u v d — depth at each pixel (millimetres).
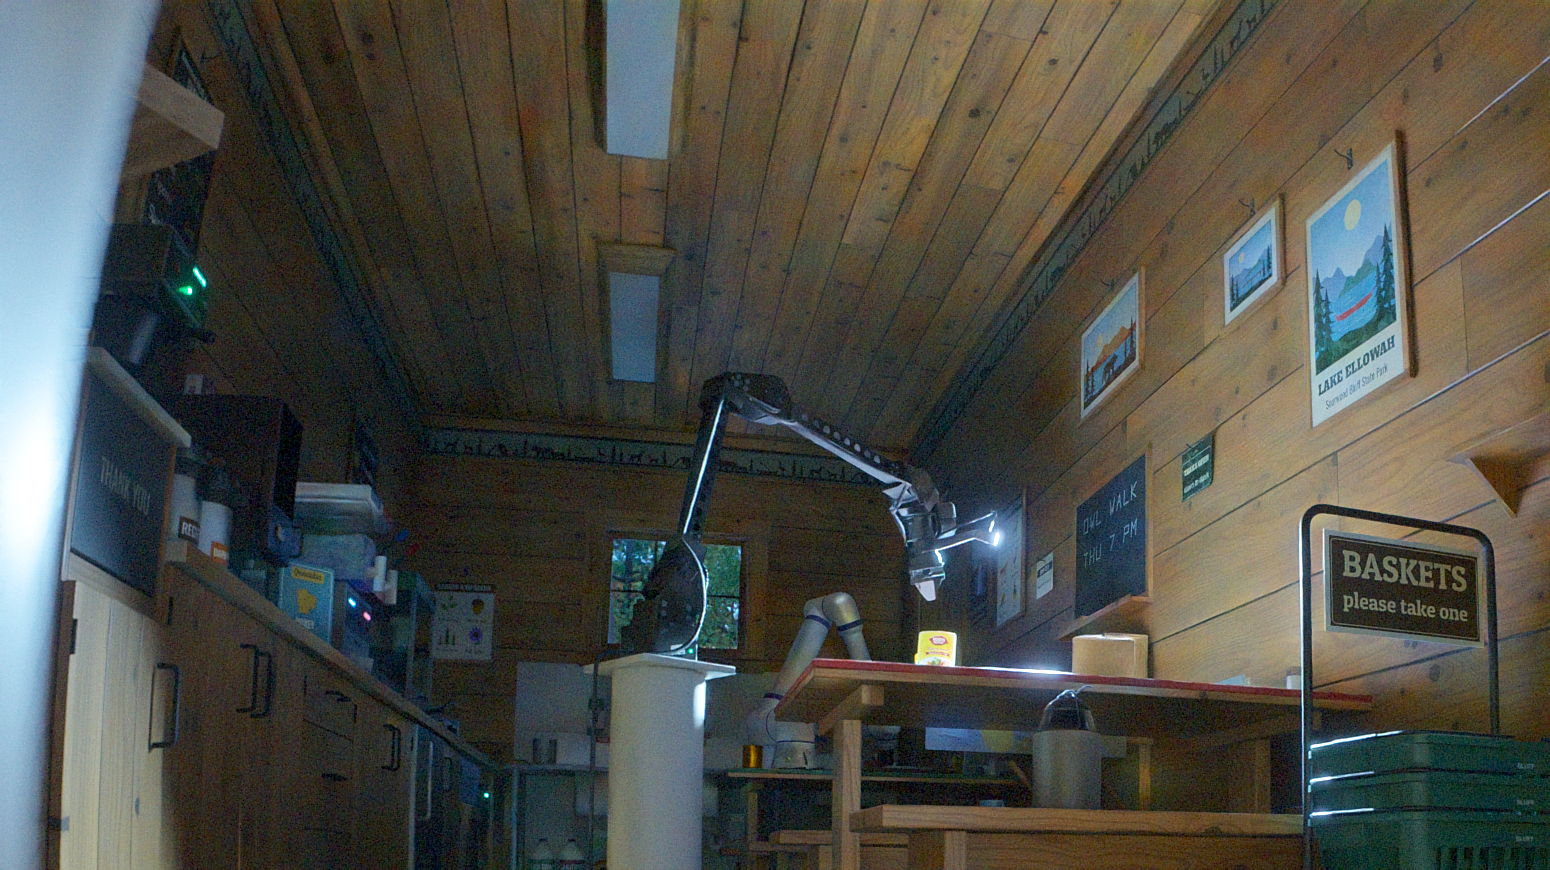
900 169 4296
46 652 1364
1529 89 2091
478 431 6536
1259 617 3138
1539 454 2111
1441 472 2403
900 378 6354
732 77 3660
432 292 5012
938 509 2397
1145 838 2105
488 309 5239
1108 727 2960
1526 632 2166
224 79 2868
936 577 2413
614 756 1824
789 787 5088
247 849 2199
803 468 7257
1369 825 1817
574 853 6420
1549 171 2056
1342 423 2756
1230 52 3283
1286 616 3005
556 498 6706
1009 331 5394
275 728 2367
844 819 2469
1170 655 3665
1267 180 3086
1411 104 2455
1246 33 3186
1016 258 5034
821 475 7298
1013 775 5175
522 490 6633
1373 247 2593
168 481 1714
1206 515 3439
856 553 7372
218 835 2029
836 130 4015
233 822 2112
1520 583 2180
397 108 3617
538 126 3835
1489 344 2246
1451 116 2324
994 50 3586
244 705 2159
